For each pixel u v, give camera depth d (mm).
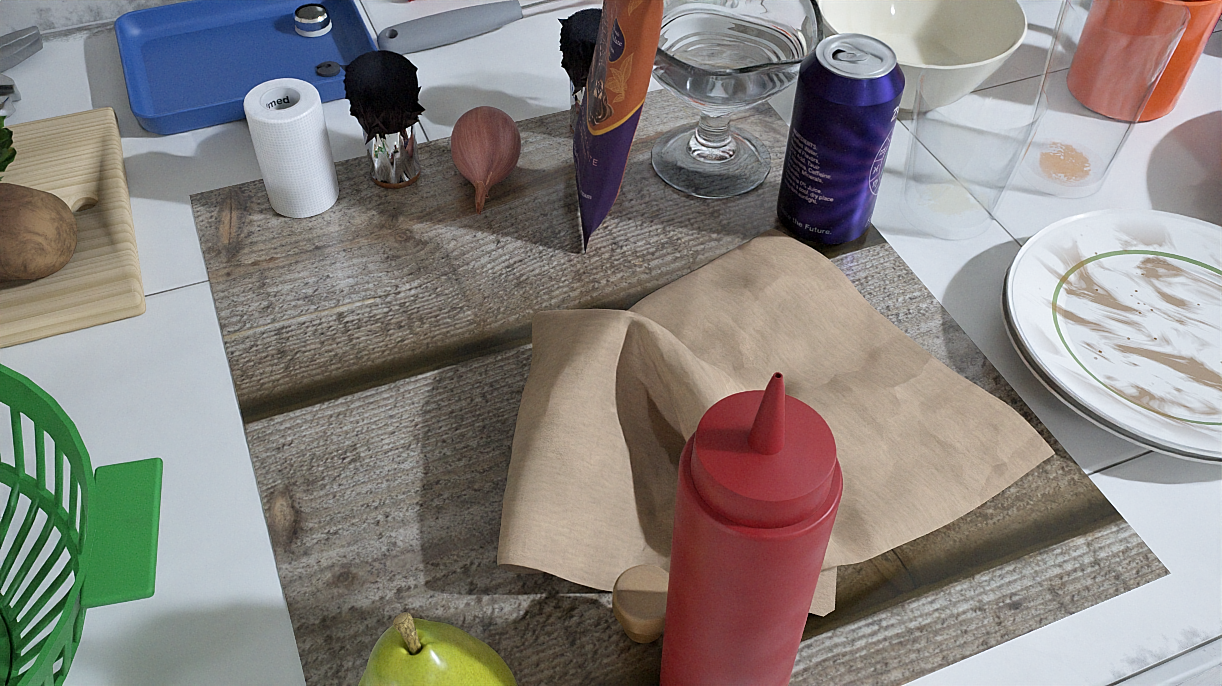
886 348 628
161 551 531
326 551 532
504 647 500
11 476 501
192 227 689
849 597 521
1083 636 511
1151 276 654
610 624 509
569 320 563
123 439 576
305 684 487
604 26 613
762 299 637
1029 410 601
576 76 719
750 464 353
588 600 517
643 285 661
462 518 546
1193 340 620
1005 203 722
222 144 746
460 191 717
